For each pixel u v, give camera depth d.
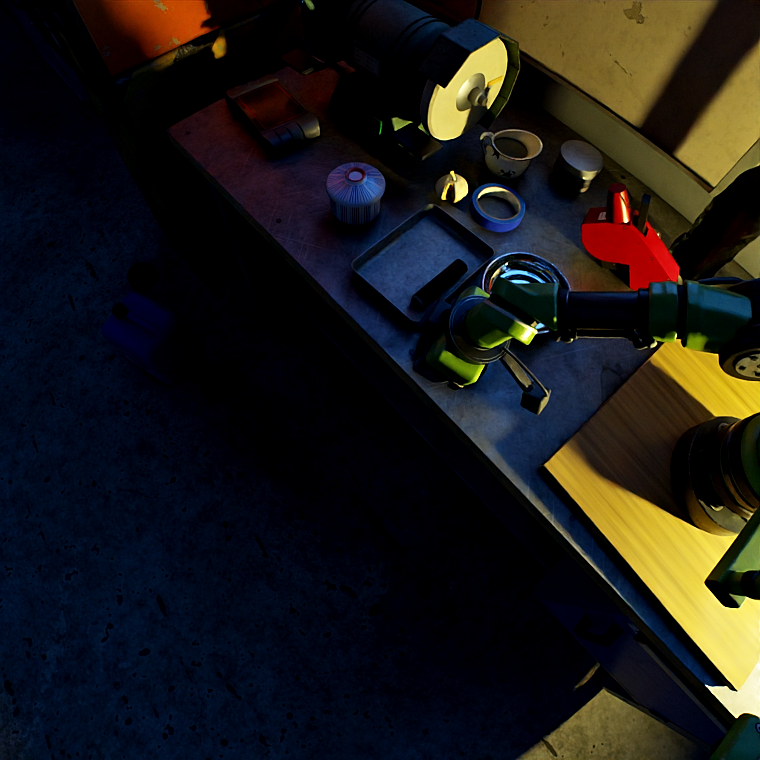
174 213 1.319
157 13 0.845
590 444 0.640
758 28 0.599
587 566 0.604
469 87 0.696
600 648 0.952
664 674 0.726
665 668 0.620
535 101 0.940
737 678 0.520
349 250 0.770
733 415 0.662
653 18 0.689
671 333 0.316
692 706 0.715
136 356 1.383
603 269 0.777
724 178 0.718
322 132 0.880
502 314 0.373
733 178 0.705
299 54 0.838
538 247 0.788
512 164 0.794
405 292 0.738
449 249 0.773
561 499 0.627
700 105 0.722
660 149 0.800
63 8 0.665
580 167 0.791
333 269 0.755
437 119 0.719
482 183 0.840
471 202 0.798
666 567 0.575
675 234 0.820
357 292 0.740
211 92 1.089
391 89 0.763
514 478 0.637
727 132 0.715
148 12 0.832
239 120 0.893
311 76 0.955
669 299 0.310
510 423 0.667
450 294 0.710
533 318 0.375
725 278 0.323
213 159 0.848
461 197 0.794
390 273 0.751
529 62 0.885
